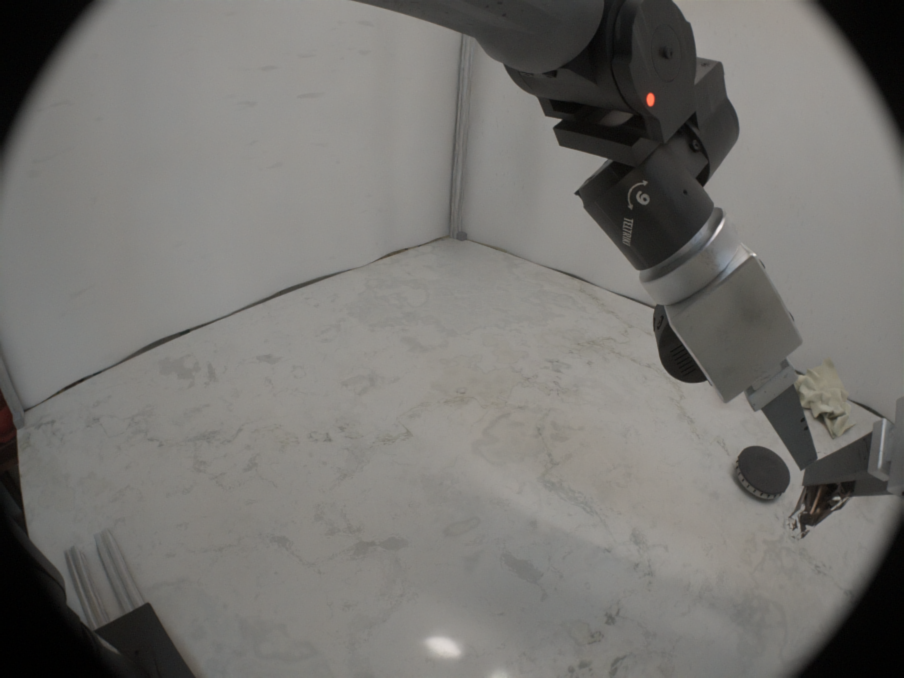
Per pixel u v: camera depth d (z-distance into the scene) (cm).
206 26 45.5
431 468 45.7
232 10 47.4
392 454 47.1
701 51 57.7
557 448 49.2
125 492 35.7
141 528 32.6
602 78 14.0
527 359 64.8
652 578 33.6
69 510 30.8
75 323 47.0
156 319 60.3
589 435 51.2
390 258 94.7
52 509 29.8
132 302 55.6
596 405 56.2
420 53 79.5
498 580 34.3
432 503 41.7
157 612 25.3
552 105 19.4
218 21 46.7
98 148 41.7
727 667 23.3
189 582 29.2
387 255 169.2
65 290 44.2
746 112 56.8
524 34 12.2
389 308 75.4
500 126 91.6
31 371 41.2
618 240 21.3
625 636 28.5
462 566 35.5
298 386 55.7
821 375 57.1
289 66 61.0
